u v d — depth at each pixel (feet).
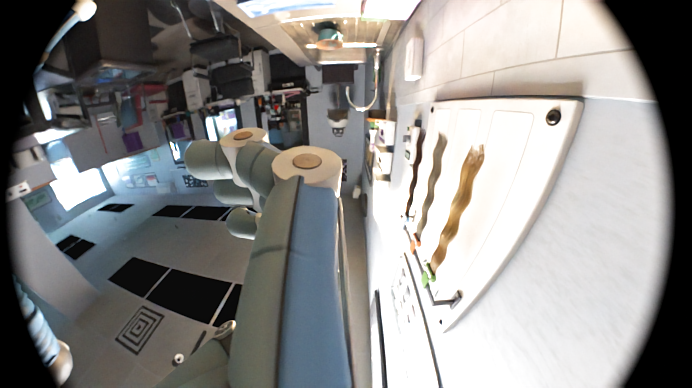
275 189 0.169
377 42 2.201
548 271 0.389
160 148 11.144
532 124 0.416
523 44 0.372
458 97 0.896
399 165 2.497
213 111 9.467
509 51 0.446
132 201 12.519
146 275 5.466
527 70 0.395
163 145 11.006
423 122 1.551
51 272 2.292
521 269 0.510
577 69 0.224
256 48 7.099
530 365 0.353
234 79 5.295
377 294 3.915
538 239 0.448
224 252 7.306
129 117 4.220
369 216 6.480
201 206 11.231
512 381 0.396
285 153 0.208
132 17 1.345
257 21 1.407
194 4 2.778
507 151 0.555
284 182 0.169
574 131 0.287
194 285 5.500
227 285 5.716
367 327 4.635
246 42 6.316
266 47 7.358
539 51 0.322
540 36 0.296
